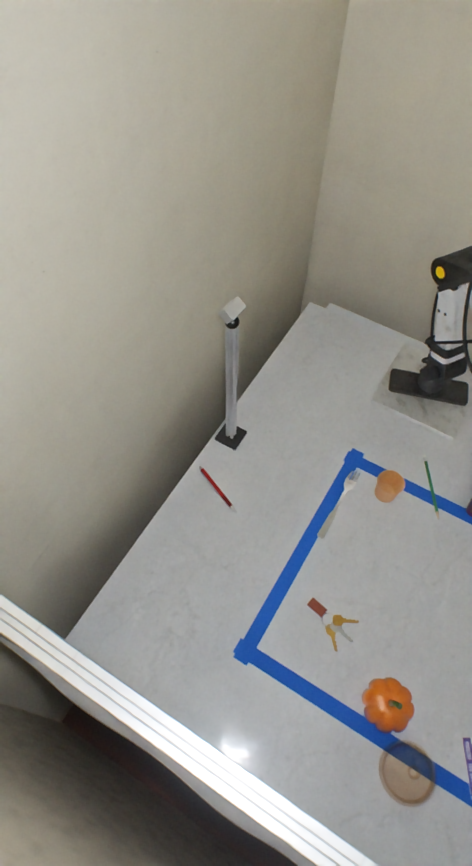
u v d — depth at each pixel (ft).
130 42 2.375
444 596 4.045
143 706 1.866
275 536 4.275
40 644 1.987
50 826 2.156
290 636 3.902
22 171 2.182
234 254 4.321
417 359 5.087
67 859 1.929
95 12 2.146
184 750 1.821
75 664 1.953
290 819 1.726
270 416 4.831
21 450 3.014
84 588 4.705
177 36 2.619
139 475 4.648
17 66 1.958
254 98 3.510
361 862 1.655
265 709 3.667
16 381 2.719
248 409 4.867
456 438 4.721
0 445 2.835
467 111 4.213
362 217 5.378
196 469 4.567
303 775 3.479
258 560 4.179
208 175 3.440
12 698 4.416
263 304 5.472
